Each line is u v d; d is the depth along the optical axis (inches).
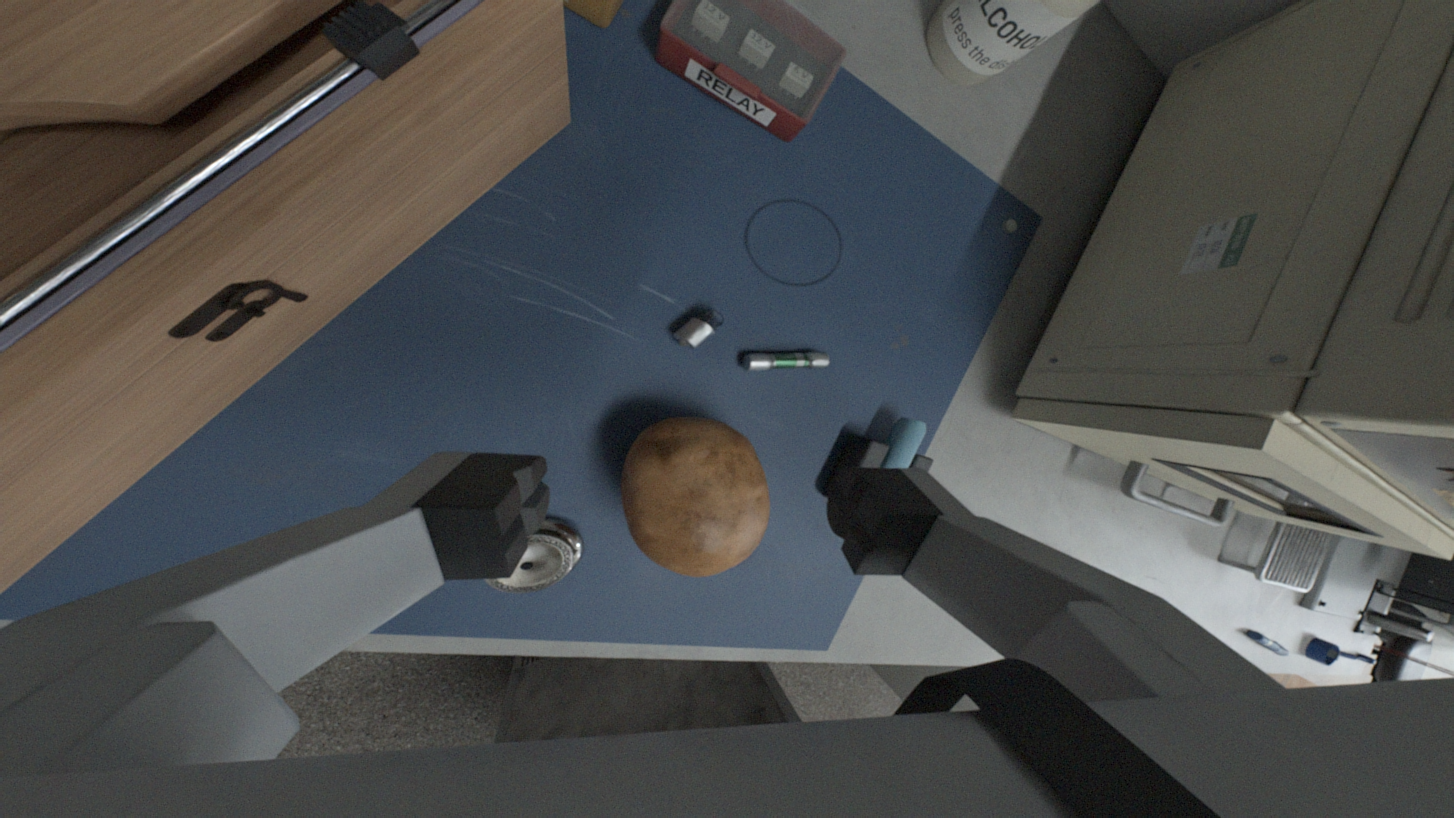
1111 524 16.35
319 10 4.50
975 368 12.41
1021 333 12.95
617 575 9.10
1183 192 10.81
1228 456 8.86
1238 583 21.64
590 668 31.86
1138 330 10.15
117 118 4.07
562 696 29.72
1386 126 8.15
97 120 4.05
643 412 8.82
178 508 6.37
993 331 12.48
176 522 6.38
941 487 2.61
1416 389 6.43
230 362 5.66
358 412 7.03
